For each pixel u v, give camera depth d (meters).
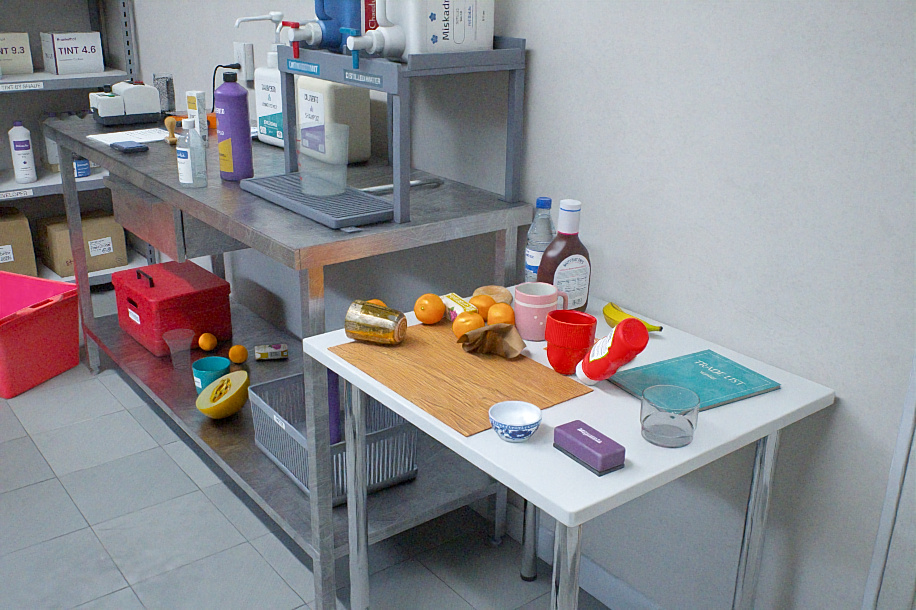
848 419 1.539
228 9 3.096
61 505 2.494
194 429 2.492
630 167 1.810
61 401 3.080
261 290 3.356
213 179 2.228
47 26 3.991
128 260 4.211
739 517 1.772
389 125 2.367
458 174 2.262
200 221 2.241
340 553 2.009
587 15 1.818
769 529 1.720
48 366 3.219
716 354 1.643
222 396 2.510
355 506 1.798
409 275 2.535
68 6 4.019
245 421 2.540
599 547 2.125
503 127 2.091
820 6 1.430
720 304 1.703
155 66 3.741
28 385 3.149
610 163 1.851
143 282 3.021
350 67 1.889
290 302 3.180
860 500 1.553
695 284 1.740
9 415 2.980
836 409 1.553
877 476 1.518
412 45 1.847
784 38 1.490
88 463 2.703
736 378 1.548
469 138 2.198
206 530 2.393
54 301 3.132
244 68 3.008
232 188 2.143
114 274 3.094
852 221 1.461
